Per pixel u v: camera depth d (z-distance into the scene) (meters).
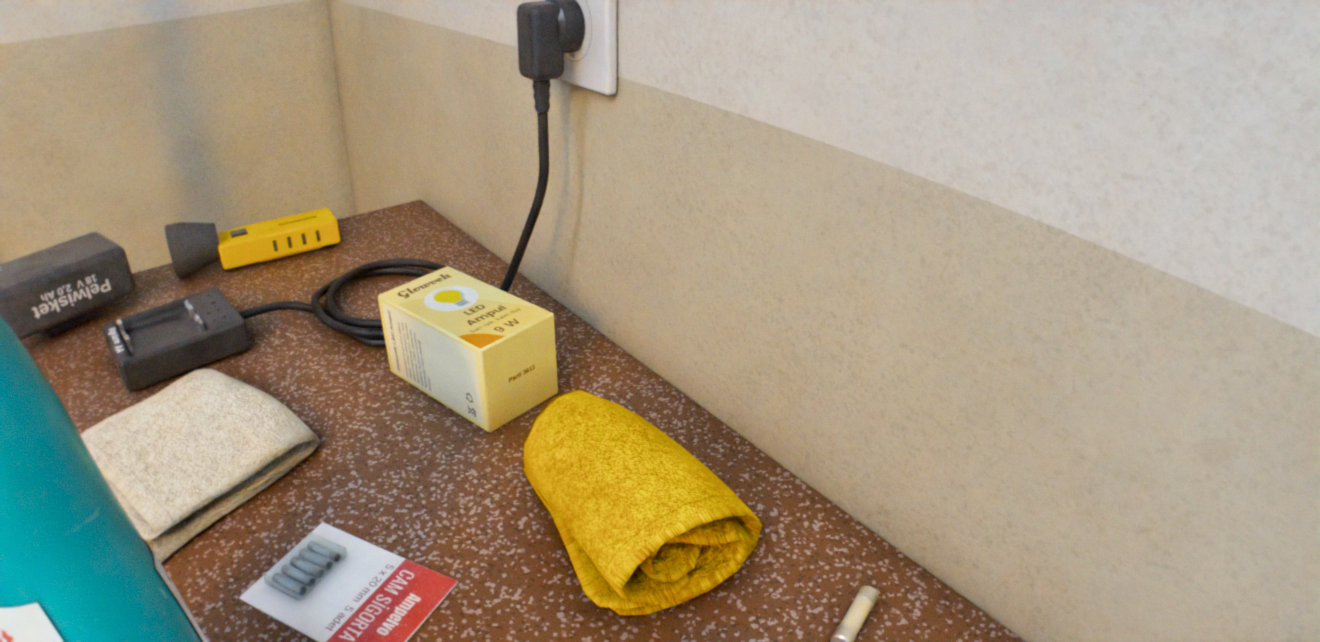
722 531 0.382
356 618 0.366
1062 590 0.343
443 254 0.735
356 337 0.590
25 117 0.792
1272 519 0.256
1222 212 0.243
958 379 0.360
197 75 0.899
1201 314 0.260
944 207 0.338
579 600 0.387
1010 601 0.370
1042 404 0.327
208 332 0.546
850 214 0.383
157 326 0.567
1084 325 0.300
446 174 0.784
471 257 0.730
